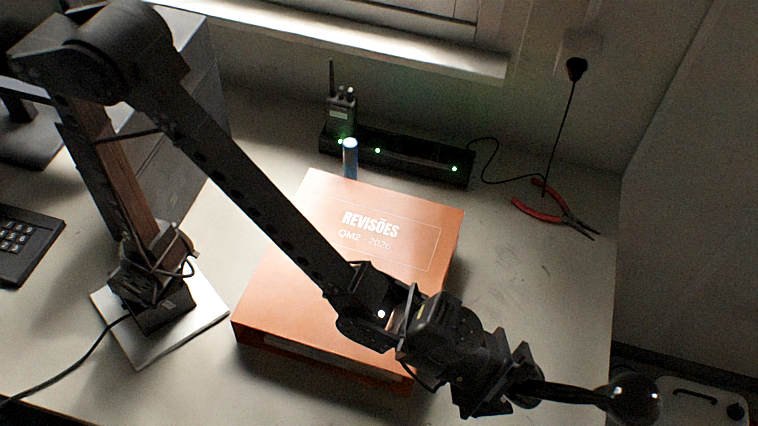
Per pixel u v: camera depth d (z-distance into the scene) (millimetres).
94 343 972
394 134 1248
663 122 1168
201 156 646
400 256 1027
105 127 691
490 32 1115
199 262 1088
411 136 1247
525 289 1089
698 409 1509
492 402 779
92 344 987
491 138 1301
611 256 1141
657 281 1528
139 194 793
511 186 1229
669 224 1368
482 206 1195
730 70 1052
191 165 1115
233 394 951
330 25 1161
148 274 892
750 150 1164
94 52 535
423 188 1214
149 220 831
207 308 1022
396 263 1018
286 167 1228
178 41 994
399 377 957
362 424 934
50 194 1159
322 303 967
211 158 622
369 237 1047
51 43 597
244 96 1342
